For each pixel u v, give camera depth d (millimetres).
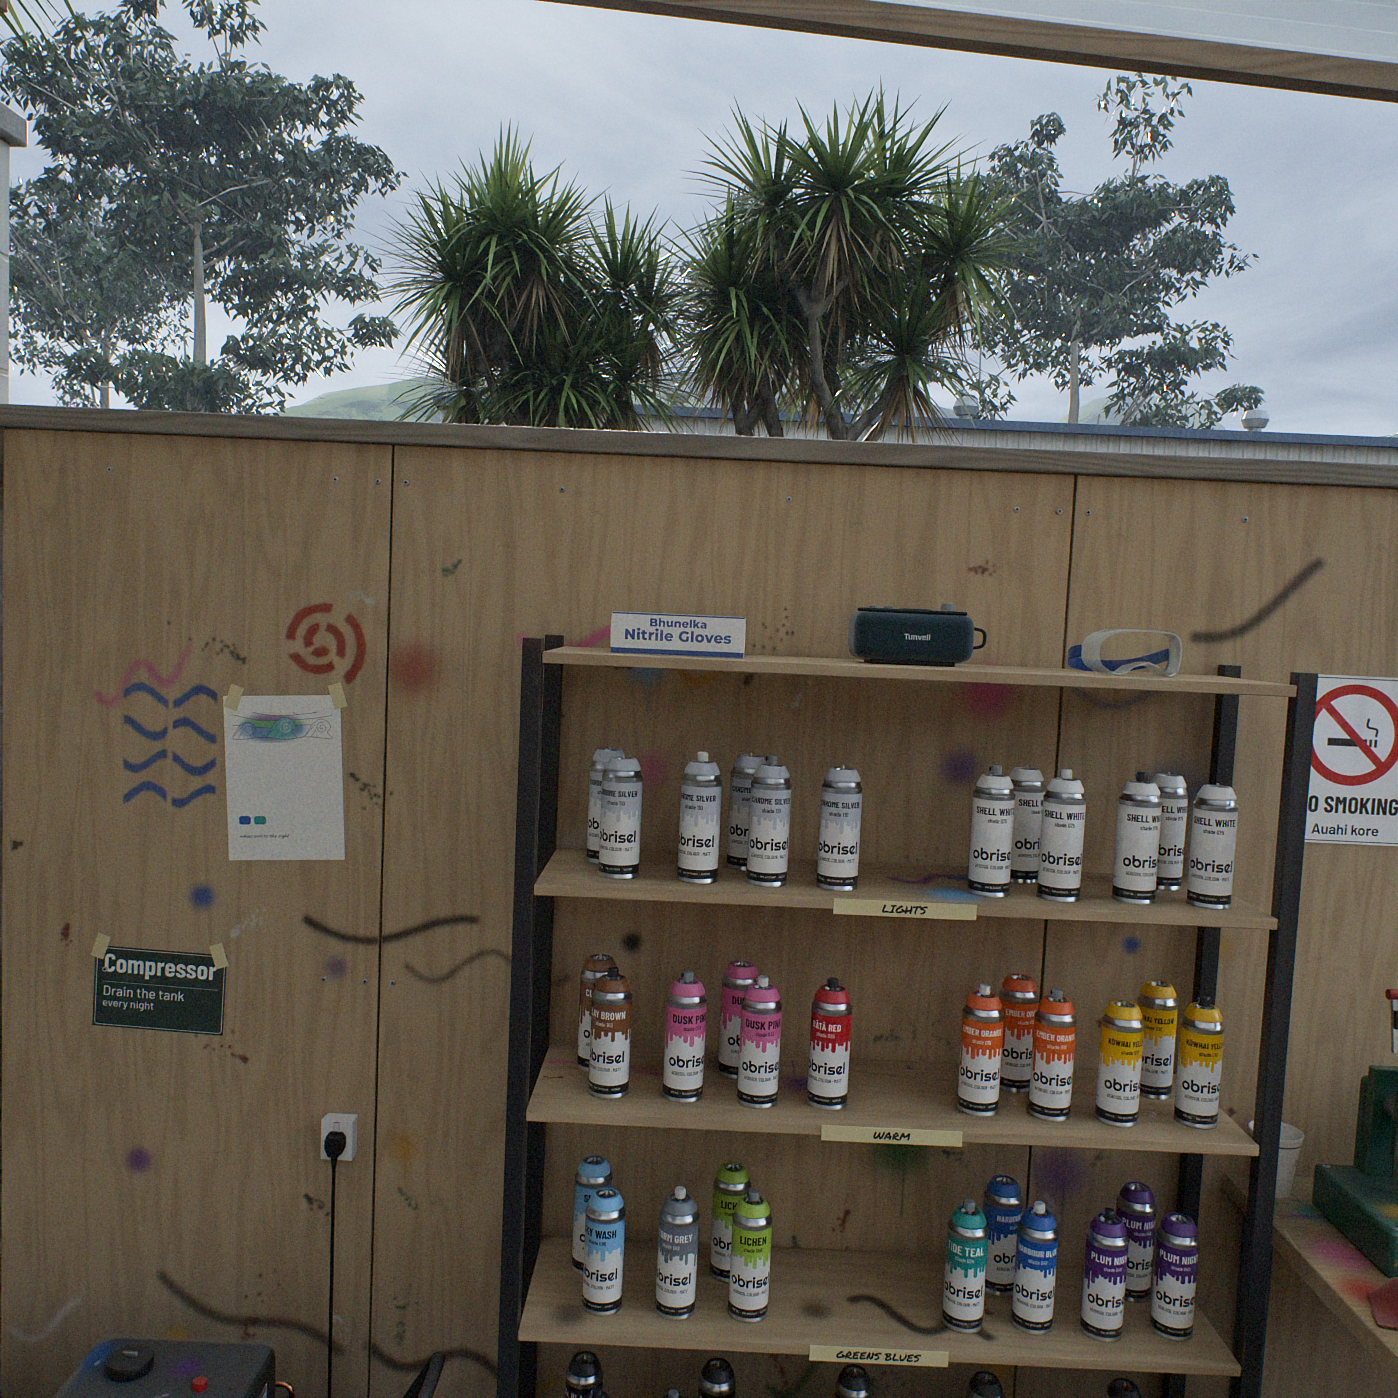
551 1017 2216
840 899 1877
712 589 2156
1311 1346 2245
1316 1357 2247
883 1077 2114
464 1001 2216
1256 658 2154
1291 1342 2245
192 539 2160
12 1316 2270
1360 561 2139
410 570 2159
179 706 2182
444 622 2166
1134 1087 1945
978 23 2049
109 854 2203
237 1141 2240
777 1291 2081
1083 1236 2235
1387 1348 1685
